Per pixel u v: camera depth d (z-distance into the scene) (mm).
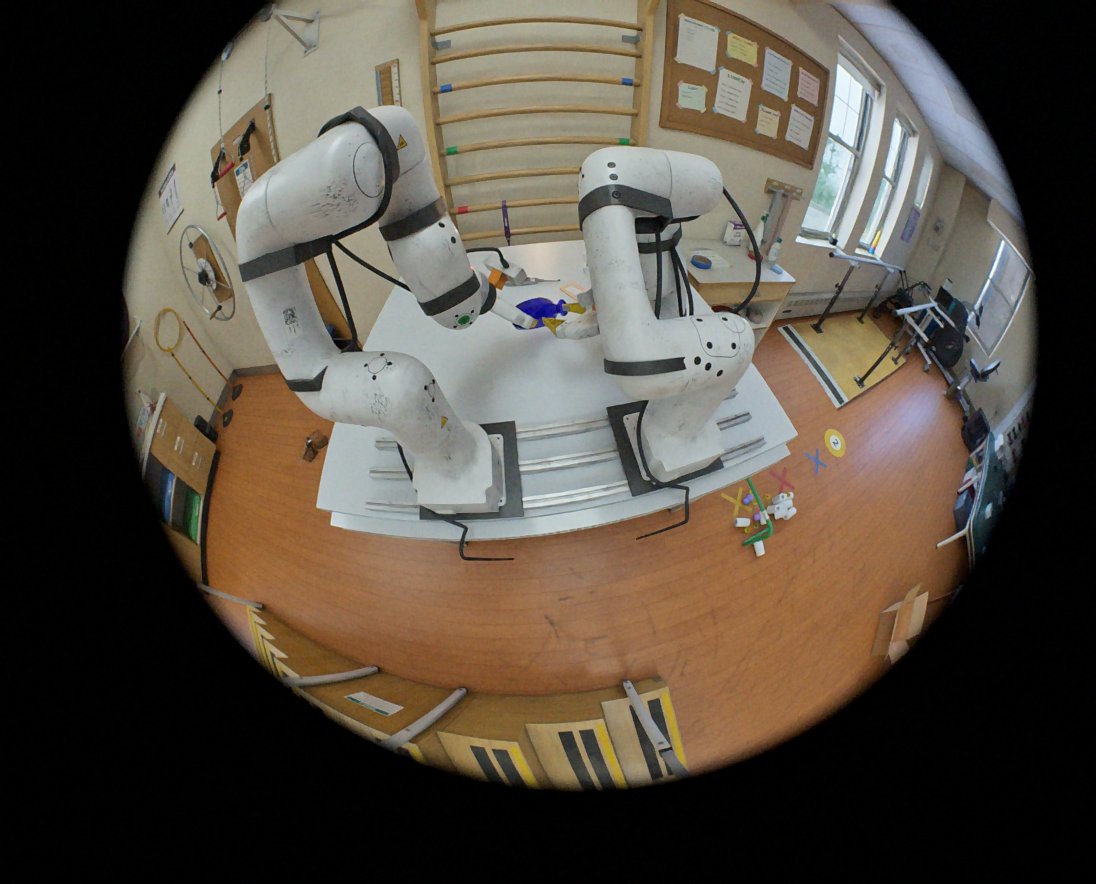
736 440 468
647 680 461
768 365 1773
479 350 637
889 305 2403
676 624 681
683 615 711
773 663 367
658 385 234
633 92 889
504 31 606
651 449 366
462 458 311
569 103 904
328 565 668
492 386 562
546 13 568
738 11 498
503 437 451
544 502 376
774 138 1039
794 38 532
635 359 228
